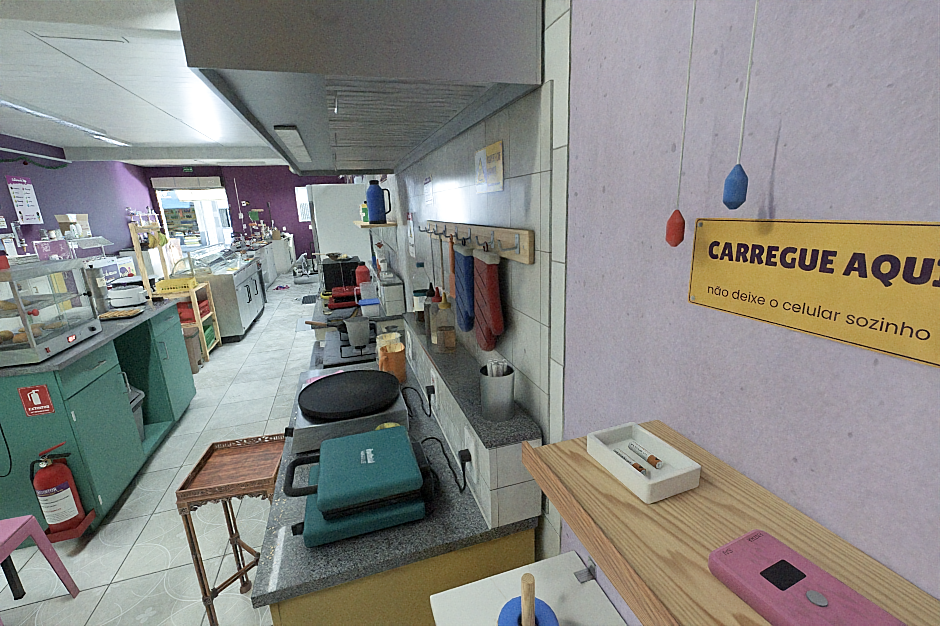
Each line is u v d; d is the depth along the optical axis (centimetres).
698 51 44.0
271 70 61.1
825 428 36.2
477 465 94.7
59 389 196.7
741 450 44.5
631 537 36.6
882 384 31.9
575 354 75.5
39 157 763.3
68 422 200.8
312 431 119.4
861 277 32.3
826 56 33.0
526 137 82.0
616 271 61.4
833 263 34.0
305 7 60.5
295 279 939.1
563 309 77.0
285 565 83.2
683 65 46.0
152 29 282.2
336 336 242.3
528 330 91.7
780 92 36.6
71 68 413.0
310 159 179.2
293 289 881.0
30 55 376.8
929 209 28.3
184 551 201.5
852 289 32.9
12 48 360.3
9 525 160.7
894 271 30.3
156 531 215.2
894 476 31.9
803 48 34.5
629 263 58.4
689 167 46.8
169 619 167.7
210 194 1409.6
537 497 92.1
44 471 192.9
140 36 291.9
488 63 70.1
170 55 390.7
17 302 184.9
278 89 80.3
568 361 78.2
